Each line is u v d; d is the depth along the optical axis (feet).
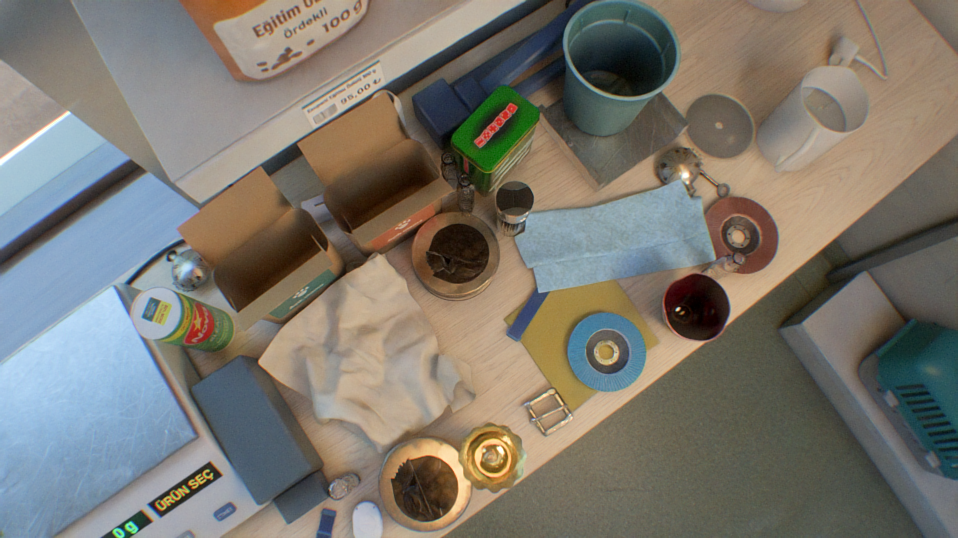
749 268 2.915
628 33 2.855
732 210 2.977
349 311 2.829
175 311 2.347
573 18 2.665
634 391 2.835
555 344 2.879
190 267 2.873
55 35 1.730
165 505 2.483
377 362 2.835
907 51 3.227
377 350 2.852
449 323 2.911
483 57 3.215
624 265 2.957
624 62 3.048
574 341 2.839
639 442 5.311
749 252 2.945
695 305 2.848
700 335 2.704
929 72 3.198
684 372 5.439
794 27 3.255
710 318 2.737
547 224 2.989
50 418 2.454
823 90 2.862
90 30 1.424
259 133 1.364
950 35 3.262
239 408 2.558
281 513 2.568
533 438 2.794
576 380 2.839
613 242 2.955
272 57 1.291
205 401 2.565
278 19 1.196
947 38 3.291
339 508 2.732
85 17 1.433
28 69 1.764
